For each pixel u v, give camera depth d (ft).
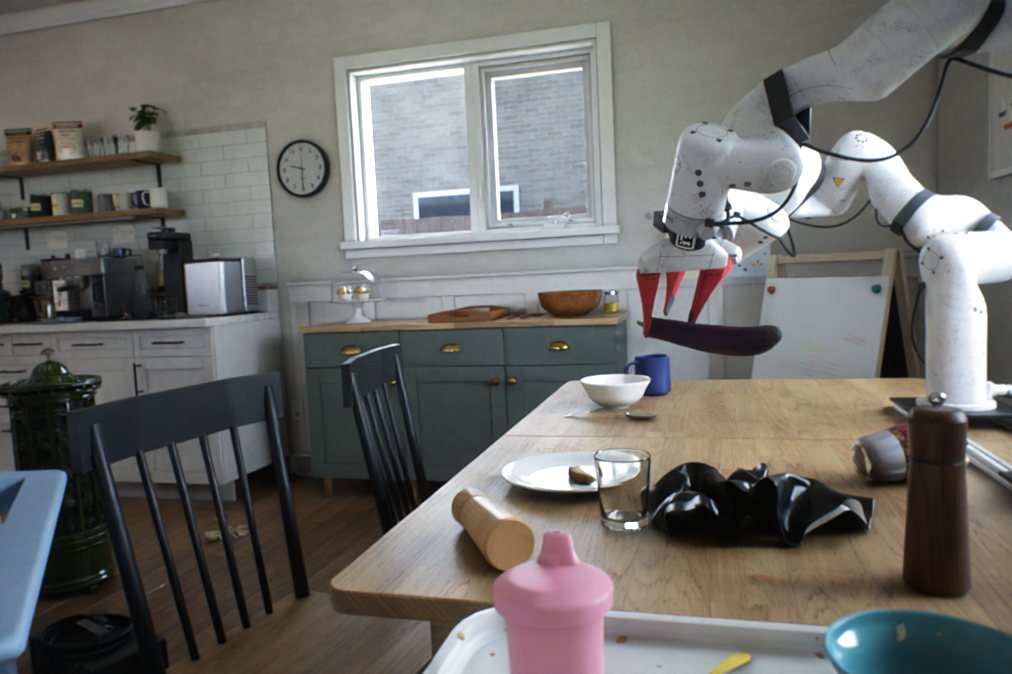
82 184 14.316
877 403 5.103
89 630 5.314
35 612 8.196
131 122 13.934
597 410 5.061
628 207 11.709
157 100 13.744
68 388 9.128
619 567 2.503
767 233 4.119
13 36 14.445
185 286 12.203
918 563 2.205
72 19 14.002
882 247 10.822
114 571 9.011
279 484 4.649
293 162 13.046
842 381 6.088
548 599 1.497
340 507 11.500
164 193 13.340
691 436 4.377
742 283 11.338
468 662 1.849
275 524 10.829
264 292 13.131
